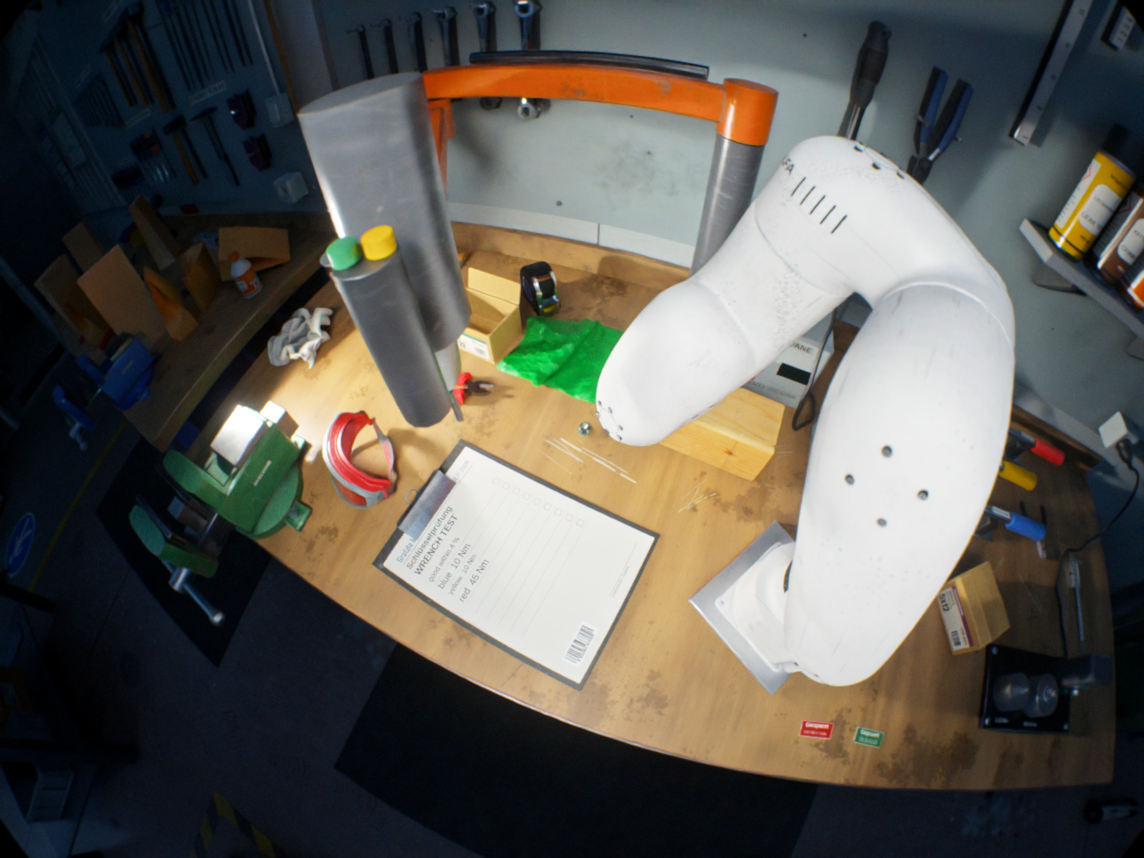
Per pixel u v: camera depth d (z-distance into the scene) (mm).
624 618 498
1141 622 771
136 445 1639
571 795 979
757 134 374
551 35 470
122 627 1102
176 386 718
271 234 910
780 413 553
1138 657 605
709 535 555
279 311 1392
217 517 464
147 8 400
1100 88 152
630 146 600
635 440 346
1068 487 553
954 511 104
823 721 404
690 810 935
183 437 721
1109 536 645
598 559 536
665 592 515
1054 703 300
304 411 670
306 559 527
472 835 889
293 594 1302
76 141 941
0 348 2582
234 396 694
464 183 769
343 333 774
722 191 450
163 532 359
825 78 384
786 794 929
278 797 873
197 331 819
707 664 461
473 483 595
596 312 786
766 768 379
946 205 429
